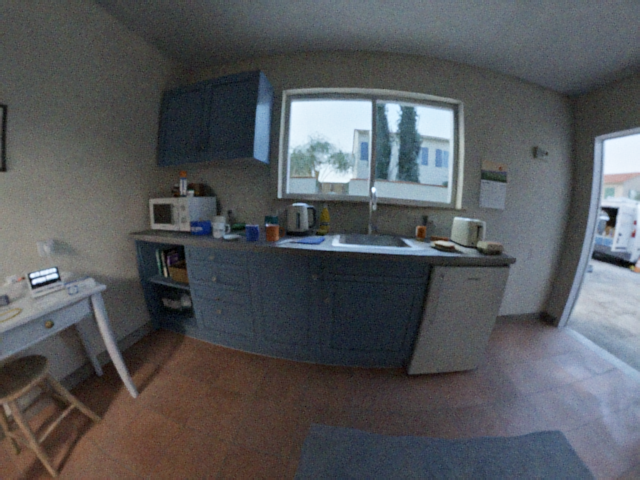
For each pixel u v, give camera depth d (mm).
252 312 1195
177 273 1296
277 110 1508
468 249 1115
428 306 1019
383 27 1051
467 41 1001
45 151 560
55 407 485
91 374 773
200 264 1168
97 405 615
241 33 1113
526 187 1375
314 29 1122
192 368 1085
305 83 1441
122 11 647
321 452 673
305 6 907
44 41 376
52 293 497
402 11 882
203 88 1220
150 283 1339
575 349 1017
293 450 676
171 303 1411
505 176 1385
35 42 341
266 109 1372
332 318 1141
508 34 809
